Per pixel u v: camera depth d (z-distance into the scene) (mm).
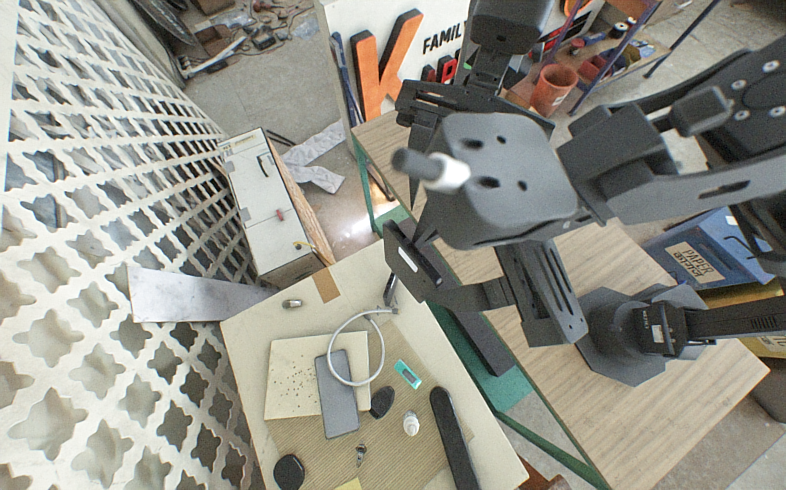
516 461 537
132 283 625
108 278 661
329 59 1254
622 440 533
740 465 1148
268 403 565
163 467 564
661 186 106
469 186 84
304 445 552
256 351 628
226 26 2368
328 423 537
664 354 477
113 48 1050
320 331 643
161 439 521
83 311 566
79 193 707
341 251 1576
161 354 698
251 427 569
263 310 665
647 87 2047
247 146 928
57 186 582
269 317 658
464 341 1229
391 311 648
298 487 505
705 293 1330
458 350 1215
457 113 95
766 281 1007
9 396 404
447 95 247
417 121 249
